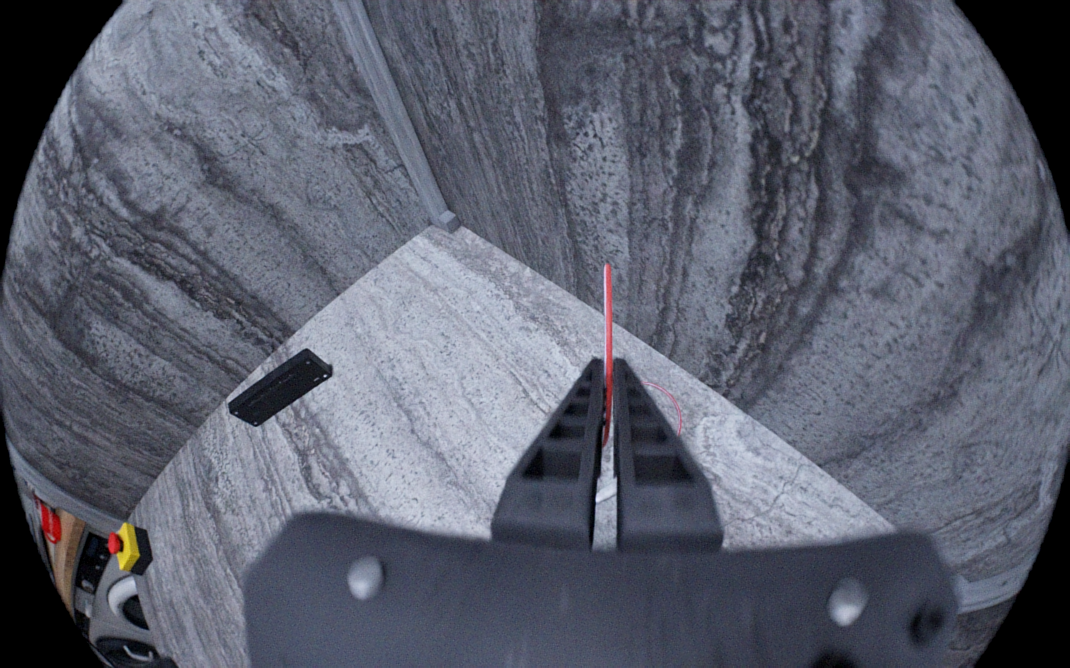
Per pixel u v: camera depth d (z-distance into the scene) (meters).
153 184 0.280
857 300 0.187
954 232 0.109
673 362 0.420
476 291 0.534
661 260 0.314
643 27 0.168
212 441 0.470
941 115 0.081
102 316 0.288
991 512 0.138
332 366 0.505
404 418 0.439
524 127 0.317
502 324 0.493
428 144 0.489
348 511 0.383
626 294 0.397
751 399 0.348
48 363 0.215
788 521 0.303
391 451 0.418
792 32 0.114
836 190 0.156
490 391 0.440
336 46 0.353
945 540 0.201
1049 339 0.065
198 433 0.484
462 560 0.050
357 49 0.359
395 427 0.434
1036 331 0.076
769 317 0.260
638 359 0.430
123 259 0.288
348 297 0.581
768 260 0.226
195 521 0.396
